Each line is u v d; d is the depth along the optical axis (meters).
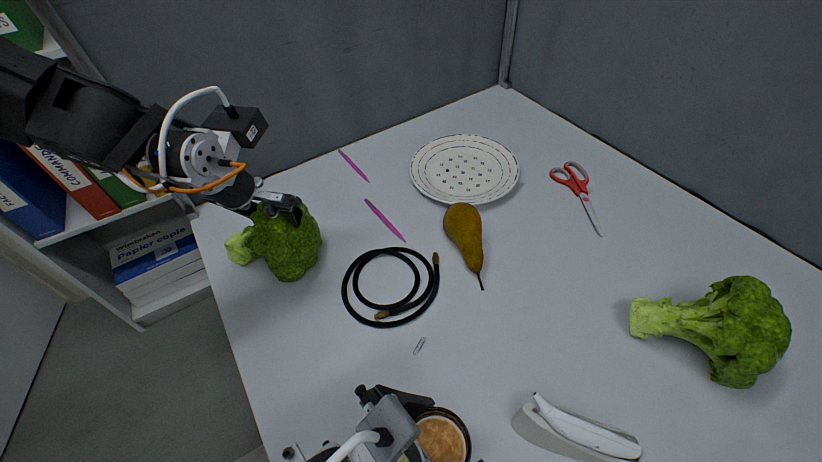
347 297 0.637
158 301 1.468
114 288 1.404
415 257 0.692
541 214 0.746
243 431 1.229
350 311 0.615
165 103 0.659
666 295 0.616
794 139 0.590
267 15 0.663
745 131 0.646
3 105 0.330
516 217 0.744
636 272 0.648
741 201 0.694
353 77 0.829
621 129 0.839
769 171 0.637
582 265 0.662
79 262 1.262
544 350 0.566
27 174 1.058
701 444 0.477
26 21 0.835
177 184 0.417
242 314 0.631
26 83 0.331
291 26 0.697
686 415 0.499
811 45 0.532
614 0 0.726
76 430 1.256
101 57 0.575
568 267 0.661
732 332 0.453
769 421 0.490
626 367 0.544
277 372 0.564
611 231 0.709
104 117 0.370
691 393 0.517
